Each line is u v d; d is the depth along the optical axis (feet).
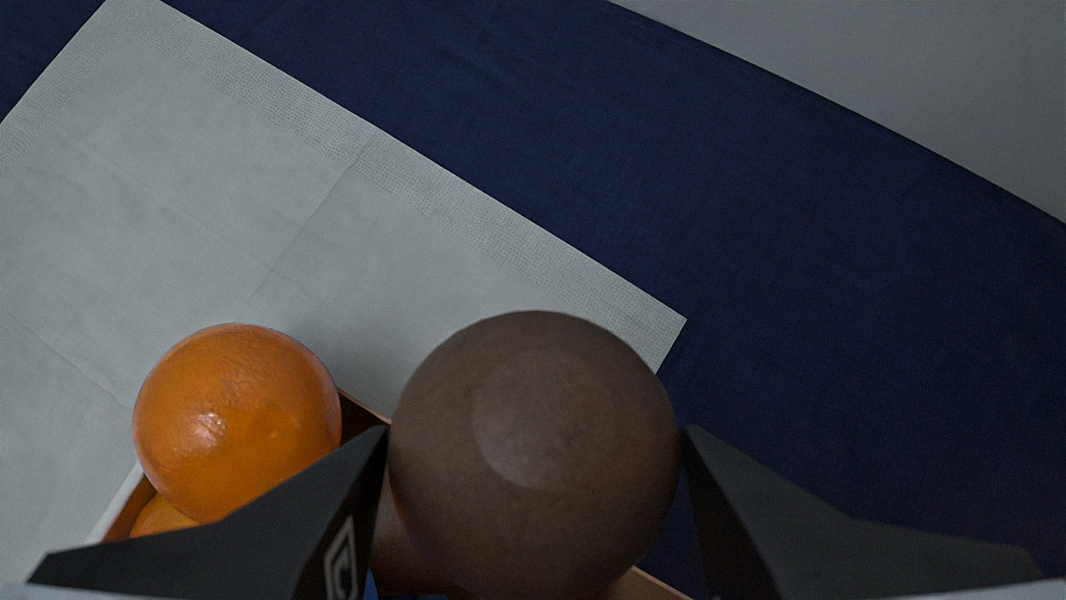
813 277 1.204
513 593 0.385
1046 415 1.177
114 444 1.037
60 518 1.000
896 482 1.125
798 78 1.283
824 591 0.258
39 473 1.014
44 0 1.225
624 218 1.202
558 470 0.348
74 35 1.210
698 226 1.209
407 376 1.102
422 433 0.380
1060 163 1.145
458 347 0.403
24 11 1.216
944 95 1.145
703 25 1.263
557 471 0.347
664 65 1.286
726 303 1.179
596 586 0.394
